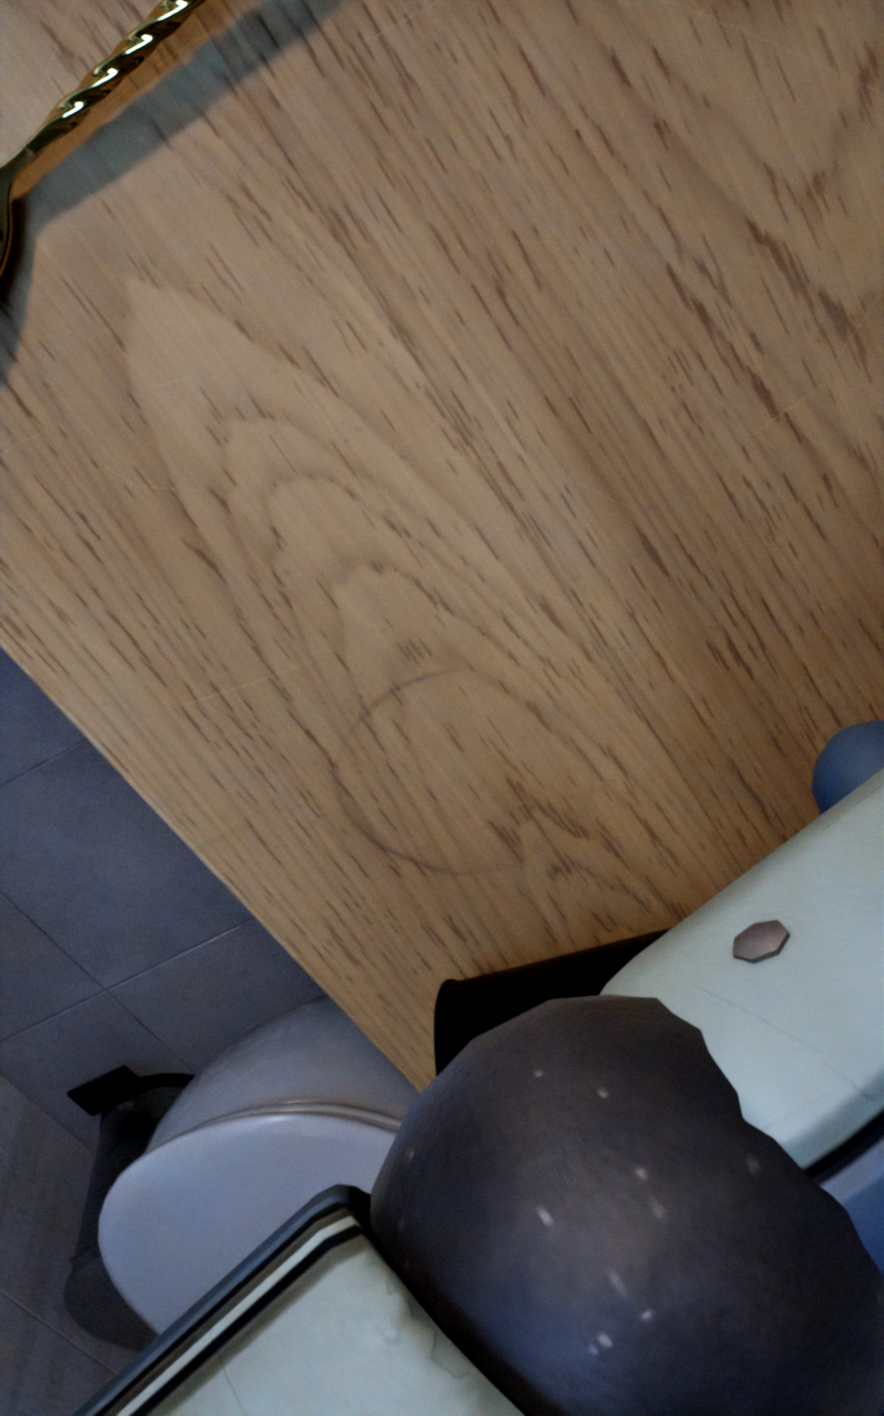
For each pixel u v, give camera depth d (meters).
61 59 0.269
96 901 1.584
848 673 0.357
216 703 0.356
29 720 1.439
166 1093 1.727
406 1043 0.430
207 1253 1.201
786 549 0.336
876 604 0.345
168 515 0.325
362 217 0.288
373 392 0.310
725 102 0.278
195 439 0.315
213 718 0.359
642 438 0.318
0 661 1.397
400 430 0.315
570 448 0.319
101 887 1.572
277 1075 1.200
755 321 0.303
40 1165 1.730
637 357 0.307
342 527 0.329
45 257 0.291
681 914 0.403
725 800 0.380
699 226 0.291
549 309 0.300
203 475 0.320
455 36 0.269
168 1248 1.196
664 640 0.349
